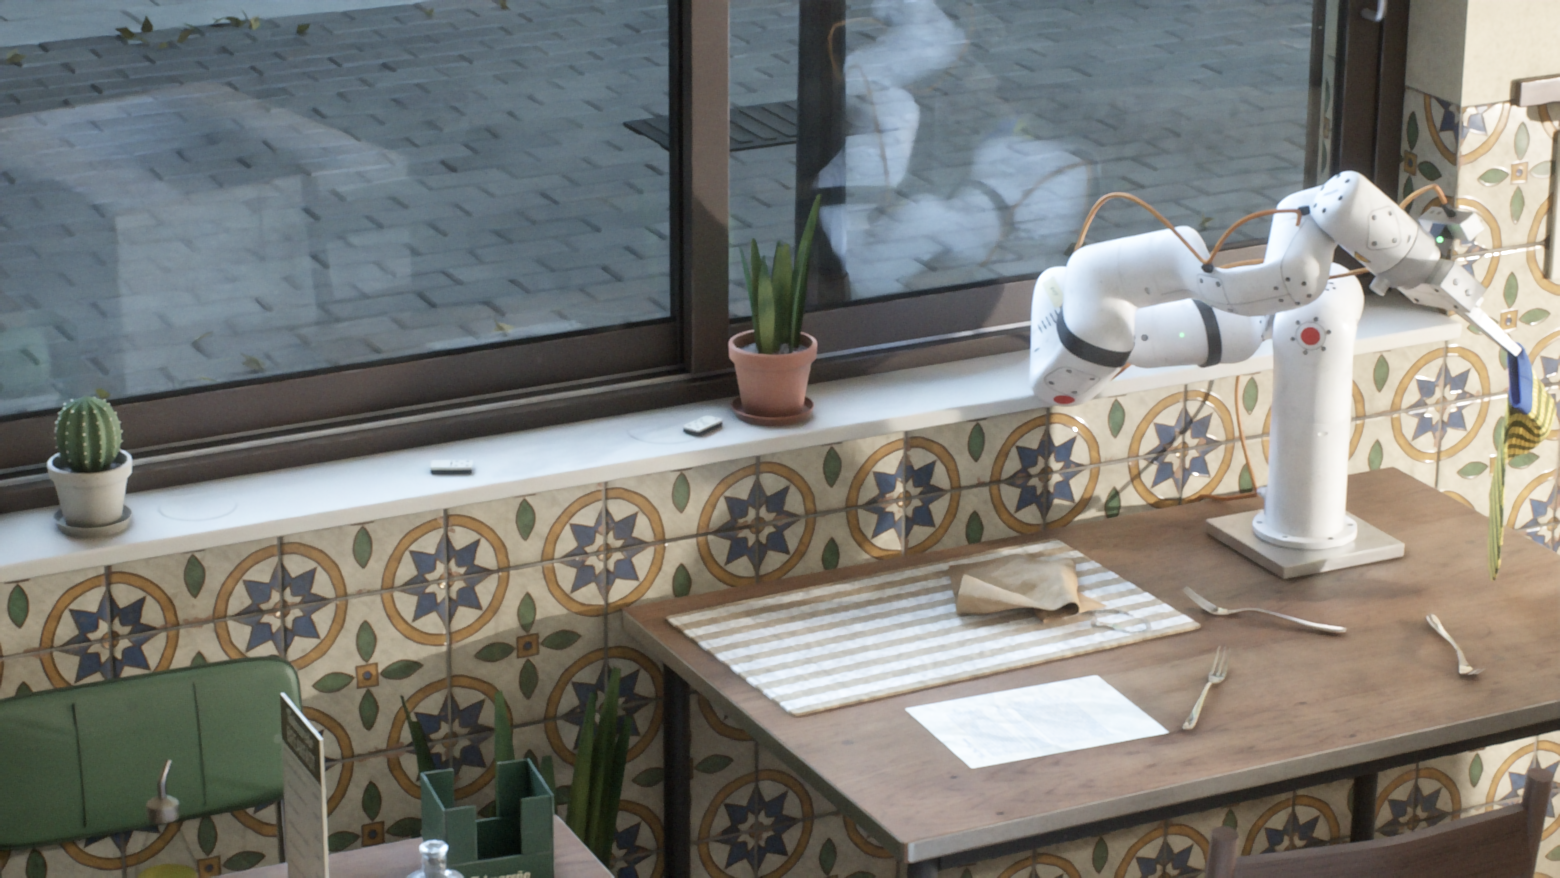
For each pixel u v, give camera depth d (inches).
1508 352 173.22
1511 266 194.66
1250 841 198.56
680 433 176.37
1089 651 169.98
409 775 174.25
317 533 168.31
